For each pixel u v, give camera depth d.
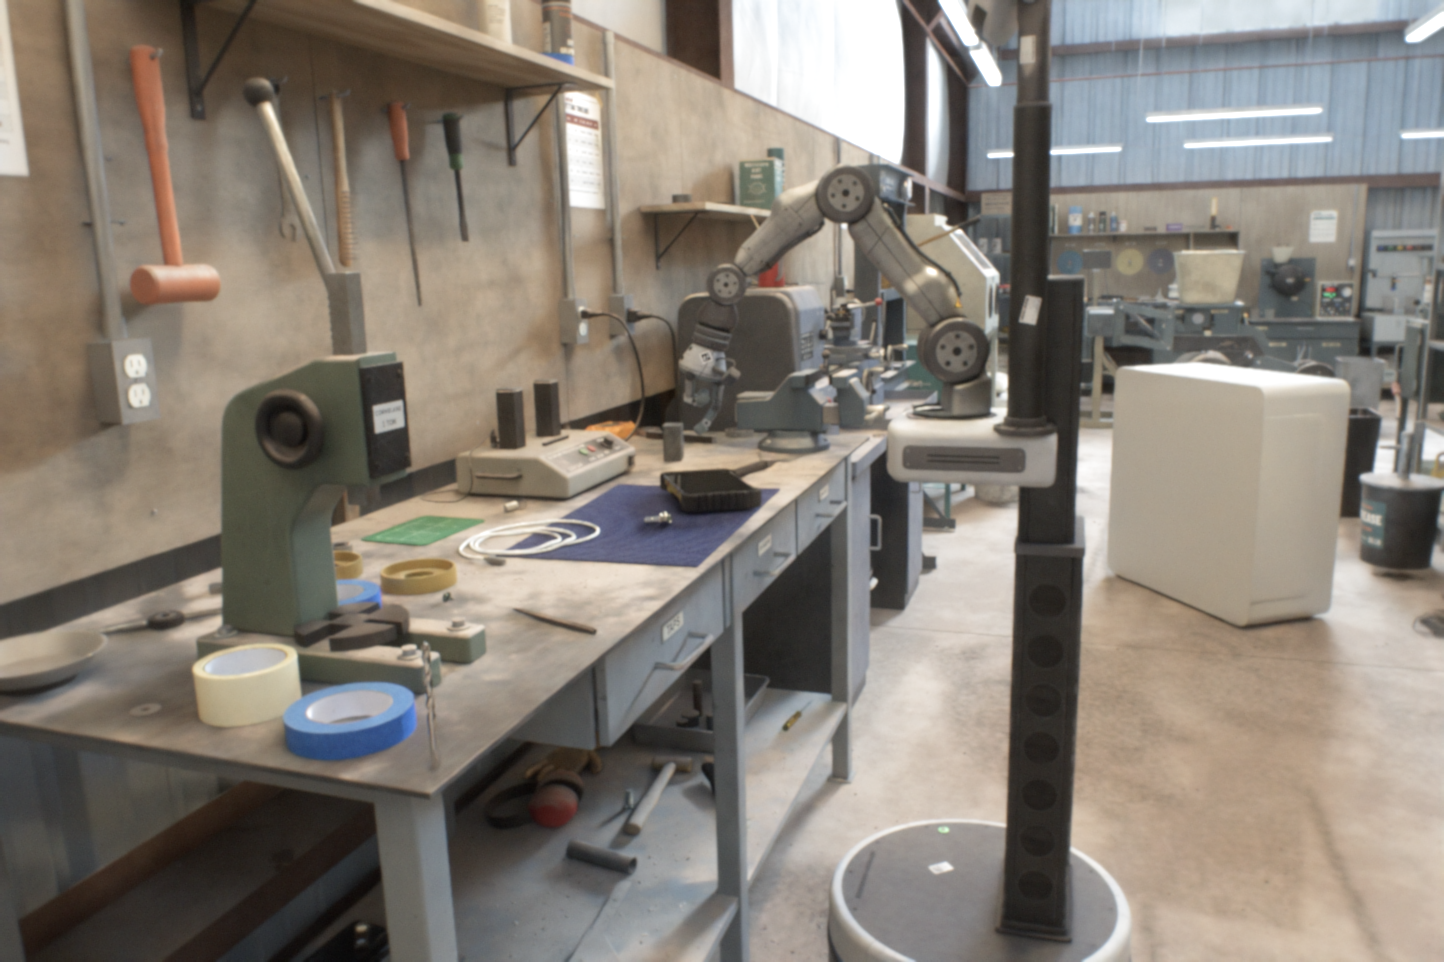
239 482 1.153
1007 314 10.996
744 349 2.872
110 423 1.409
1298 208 9.739
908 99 8.168
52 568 1.335
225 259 1.588
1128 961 1.754
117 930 1.599
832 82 6.057
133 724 1.038
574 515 1.867
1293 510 3.702
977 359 1.641
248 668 1.104
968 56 10.441
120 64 1.397
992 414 1.688
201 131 1.533
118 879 1.682
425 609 1.376
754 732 2.566
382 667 1.101
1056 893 1.705
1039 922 1.723
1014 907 1.731
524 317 2.445
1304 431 3.652
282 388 1.109
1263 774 2.728
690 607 1.598
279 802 1.989
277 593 1.167
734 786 1.853
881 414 2.404
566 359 2.651
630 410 3.543
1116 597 4.188
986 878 1.892
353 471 1.100
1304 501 3.709
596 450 2.145
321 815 1.938
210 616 1.369
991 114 10.664
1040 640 1.631
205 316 1.557
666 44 3.709
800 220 1.636
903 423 1.630
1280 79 9.771
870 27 6.776
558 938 1.789
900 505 4.035
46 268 1.310
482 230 2.261
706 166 3.545
